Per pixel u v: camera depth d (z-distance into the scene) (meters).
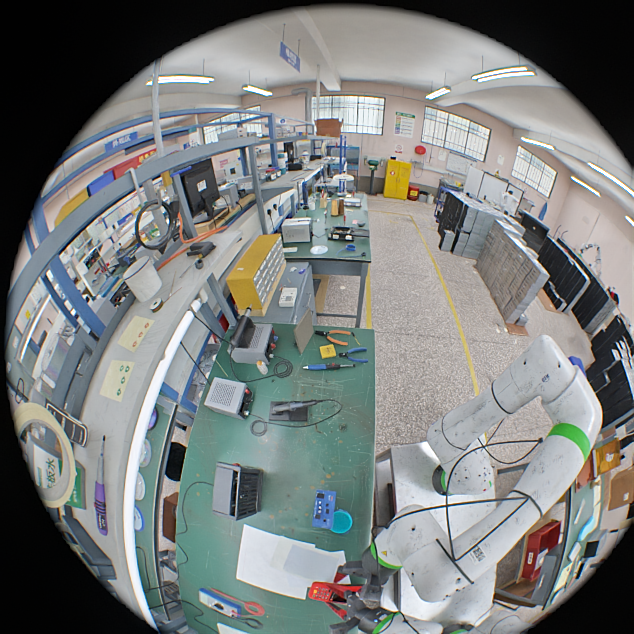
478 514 0.555
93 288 1.132
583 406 0.198
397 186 4.266
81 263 0.784
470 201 2.468
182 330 0.418
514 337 1.969
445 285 2.416
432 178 4.243
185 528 0.423
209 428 0.685
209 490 0.543
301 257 1.350
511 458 1.212
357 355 0.904
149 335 0.314
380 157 3.959
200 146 0.184
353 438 0.702
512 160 2.931
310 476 0.618
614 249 1.540
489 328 2.028
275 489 0.582
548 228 1.962
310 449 0.674
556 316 2.296
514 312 1.929
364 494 0.585
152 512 0.398
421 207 4.341
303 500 0.567
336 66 1.321
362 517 0.537
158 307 0.352
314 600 0.324
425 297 2.256
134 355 0.284
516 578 0.413
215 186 0.892
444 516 0.575
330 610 0.294
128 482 0.192
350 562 0.327
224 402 0.664
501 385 0.383
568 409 0.225
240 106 2.458
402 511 0.326
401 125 3.114
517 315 1.959
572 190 2.396
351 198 2.062
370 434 0.711
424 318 2.064
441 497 0.625
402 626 0.126
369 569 0.272
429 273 2.546
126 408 0.221
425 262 2.703
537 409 1.441
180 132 0.498
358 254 1.376
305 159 1.575
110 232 1.169
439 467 0.681
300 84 2.163
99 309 0.340
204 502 0.511
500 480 1.120
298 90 2.183
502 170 3.344
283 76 1.562
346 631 0.143
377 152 3.876
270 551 0.440
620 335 1.138
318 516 0.478
